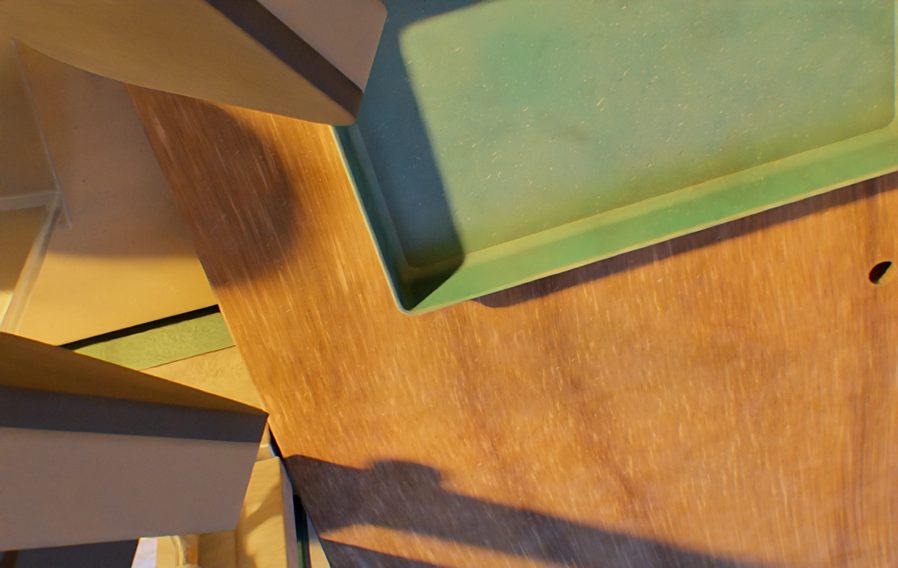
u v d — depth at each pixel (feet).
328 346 1.255
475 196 1.162
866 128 1.194
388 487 1.405
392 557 1.485
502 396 1.345
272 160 1.104
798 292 1.325
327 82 0.205
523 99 1.104
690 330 1.332
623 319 1.304
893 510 1.606
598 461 1.441
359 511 1.422
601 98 1.118
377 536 1.456
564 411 1.377
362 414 1.324
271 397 1.285
